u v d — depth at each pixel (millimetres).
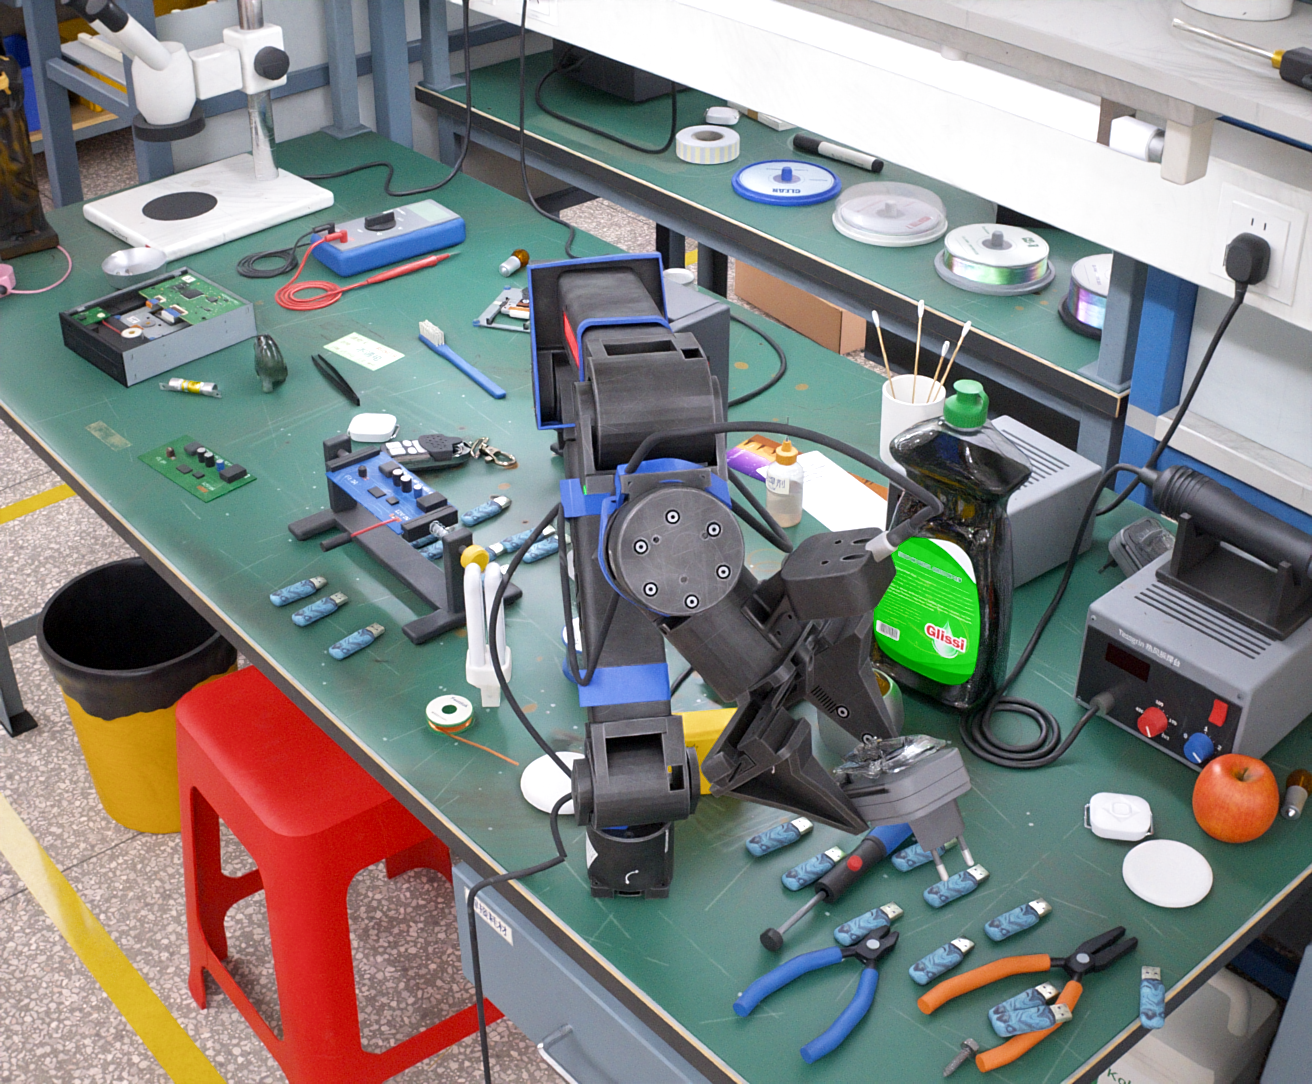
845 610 859
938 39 1311
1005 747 1320
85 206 2199
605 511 879
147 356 1822
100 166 4432
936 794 891
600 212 4110
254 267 2073
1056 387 1800
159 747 2224
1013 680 1397
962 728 1338
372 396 1798
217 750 1771
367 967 2125
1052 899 1189
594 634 1125
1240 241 1410
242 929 2176
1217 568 1339
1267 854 1221
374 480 1512
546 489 1643
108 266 2033
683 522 834
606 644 1125
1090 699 1346
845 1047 1081
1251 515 1284
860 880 1208
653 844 1168
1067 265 2002
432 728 1346
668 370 894
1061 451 1521
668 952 1152
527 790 1275
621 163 2266
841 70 1730
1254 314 1609
